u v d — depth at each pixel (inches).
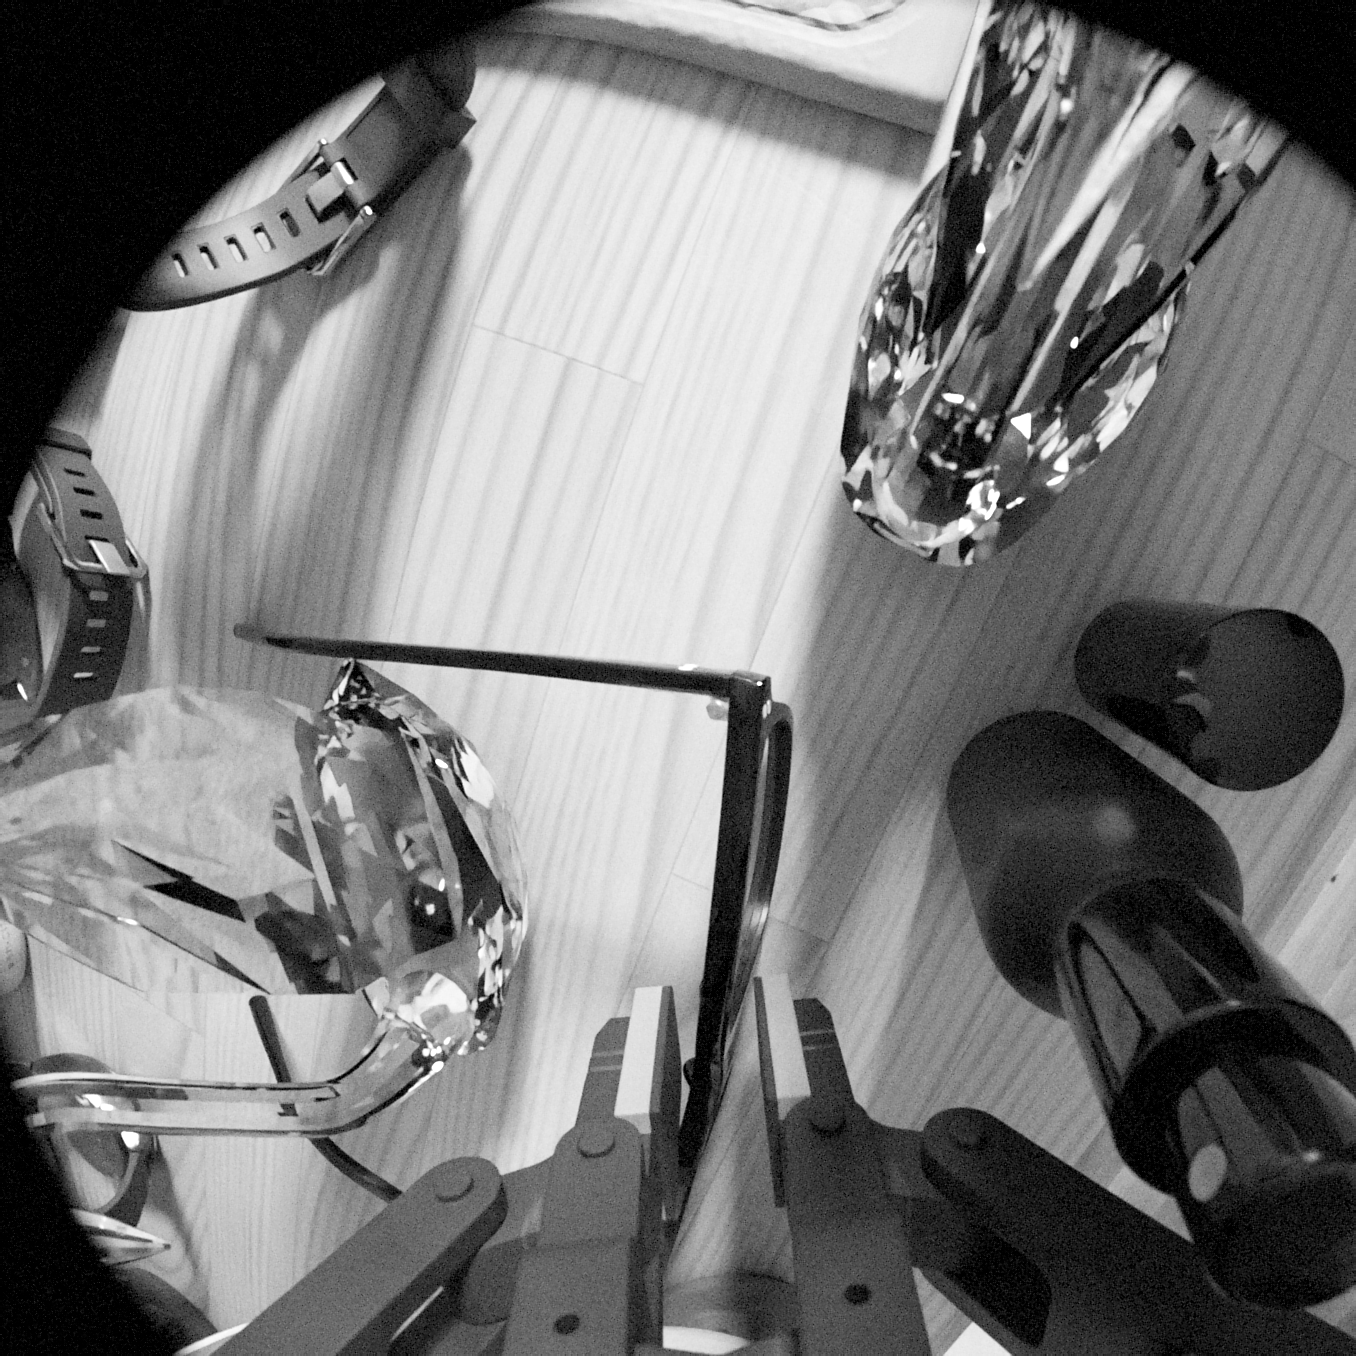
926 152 4.40
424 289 5.07
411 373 5.26
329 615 5.92
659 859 6.13
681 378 5.04
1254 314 4.39
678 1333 5.71
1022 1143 3.63
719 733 5.74
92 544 5.38
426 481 5.49
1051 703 5.33
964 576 5.16
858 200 4.55
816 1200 3.37
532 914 6.45
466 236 4.92
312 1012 7.20
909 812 5.71
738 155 4.55
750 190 4.61
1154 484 4.81
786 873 6.00
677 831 6.03
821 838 5.87
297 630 6.00
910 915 5.95
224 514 5.80
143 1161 7.81
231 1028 7.48
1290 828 5.32
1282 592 4.88
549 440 5.28
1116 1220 3.11
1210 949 2.28
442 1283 3.11
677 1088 5.19
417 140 4.47
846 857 5.89
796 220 4.64
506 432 5.31
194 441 5.64
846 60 4.09
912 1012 6.20
